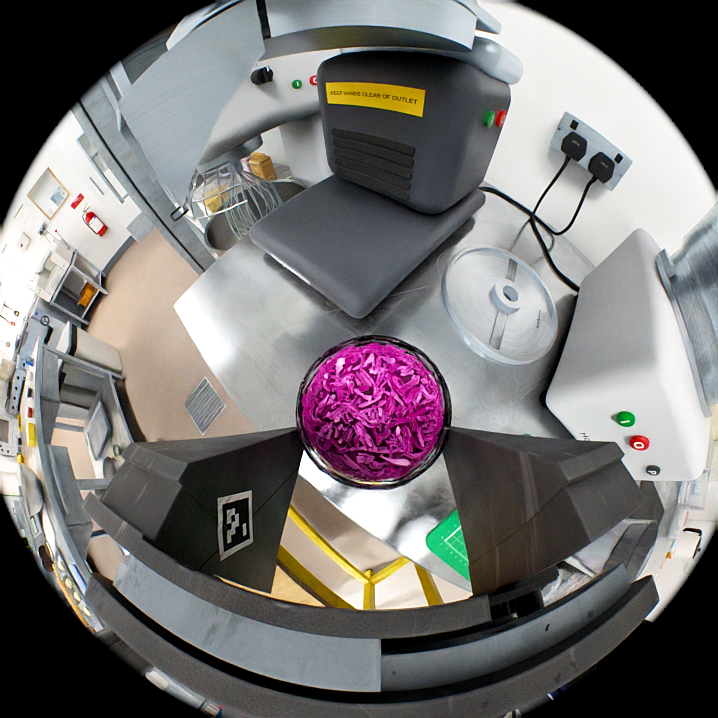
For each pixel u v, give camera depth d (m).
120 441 0.858
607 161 0.123
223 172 0.839
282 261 0.260
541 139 0.214
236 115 0.193
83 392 0.871
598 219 0.249
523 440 0.060
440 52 0.068
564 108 0.119
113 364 1.112
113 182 0.872
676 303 0.063
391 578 0.853
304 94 0.231
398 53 0.076
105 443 0.839
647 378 0.081
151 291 1.427
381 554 0.904
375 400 0.115
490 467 0.062
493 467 0.061
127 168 0.405
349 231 0.253
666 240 0.124
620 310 0.136
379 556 0.901
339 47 0.057
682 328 0.059
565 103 0.108
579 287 0.285
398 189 0.229
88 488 0.381
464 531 0.072
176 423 1.103
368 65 0.092
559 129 0.153
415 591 0.816
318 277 0.237
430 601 0.434
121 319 1.364
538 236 0.323
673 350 0.060
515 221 0.337
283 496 0.084
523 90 0.142
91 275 1.370
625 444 0.124
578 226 0.304
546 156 0.239
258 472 0.066
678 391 0.055
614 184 0.150
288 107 0.243
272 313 0.277
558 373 0.213
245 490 0.056
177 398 1.150
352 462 0.106
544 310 0.271
